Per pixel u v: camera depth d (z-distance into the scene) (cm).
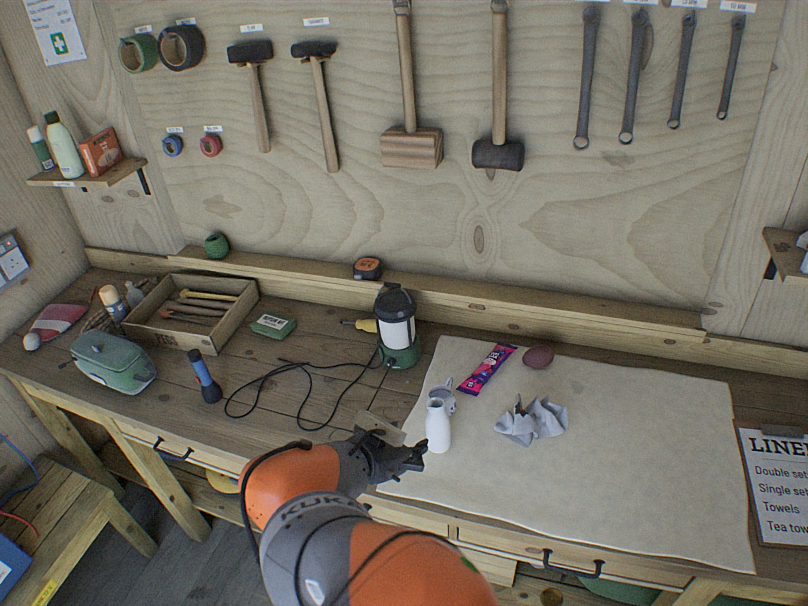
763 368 114.9
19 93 141.9
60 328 149.9
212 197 141.4
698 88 84.4
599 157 99.4
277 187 131.5
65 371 136.7
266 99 115.8
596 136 96.9
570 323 126.9
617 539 87.9
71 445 173.9
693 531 86.9
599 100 92.4
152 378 124.6
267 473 63.1
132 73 114.4
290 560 43.5
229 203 140.7
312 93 111.2
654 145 93.9
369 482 80.8
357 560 35.7
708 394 112.7
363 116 111.0
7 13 123.6
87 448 181.6
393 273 134.9
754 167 90.2
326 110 109.3
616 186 101.9
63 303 165.9
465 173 111.9
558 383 120.4
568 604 138.5
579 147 95.7
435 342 135.6
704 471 96.8
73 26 119.8
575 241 113.2
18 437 159.8
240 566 176.3
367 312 148.1
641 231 106.1
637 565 86.4
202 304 153.3
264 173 130.0
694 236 102.3
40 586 128.7
